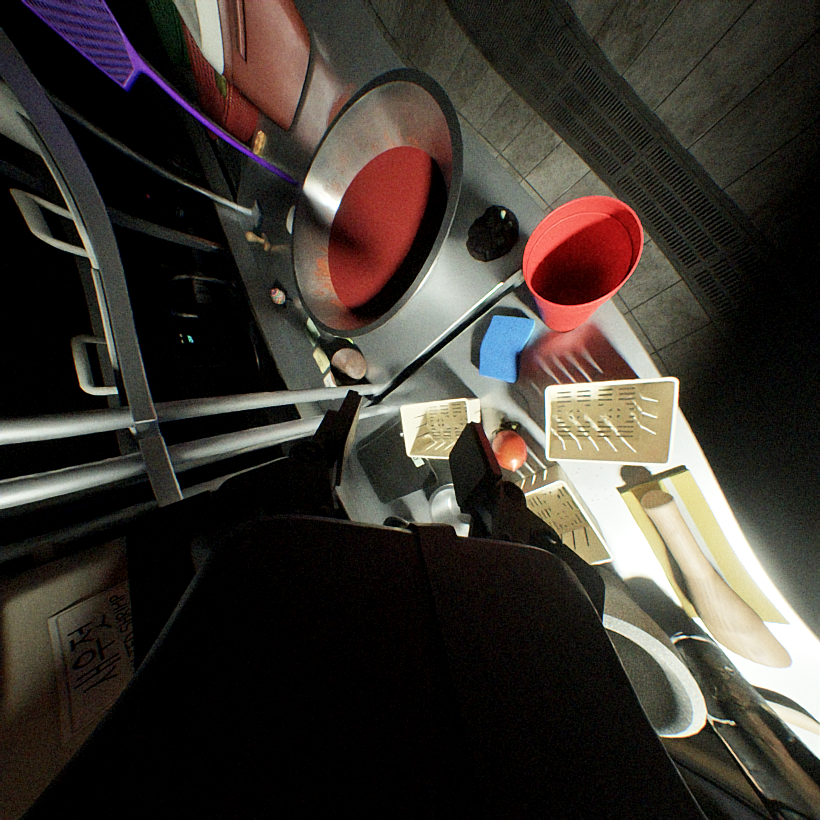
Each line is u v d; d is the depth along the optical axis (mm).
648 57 610
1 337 1493
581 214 155
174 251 2650
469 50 843
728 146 566
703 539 254
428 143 283
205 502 54
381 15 1014
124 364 205
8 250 1793
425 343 441
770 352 602
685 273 677
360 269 423
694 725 199
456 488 113
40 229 267
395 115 278
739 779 258
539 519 86
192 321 2216
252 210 681
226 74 399
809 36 513
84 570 159
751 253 582
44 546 161
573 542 334
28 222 265
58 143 246
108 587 163
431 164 302
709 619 229
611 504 320
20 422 146
